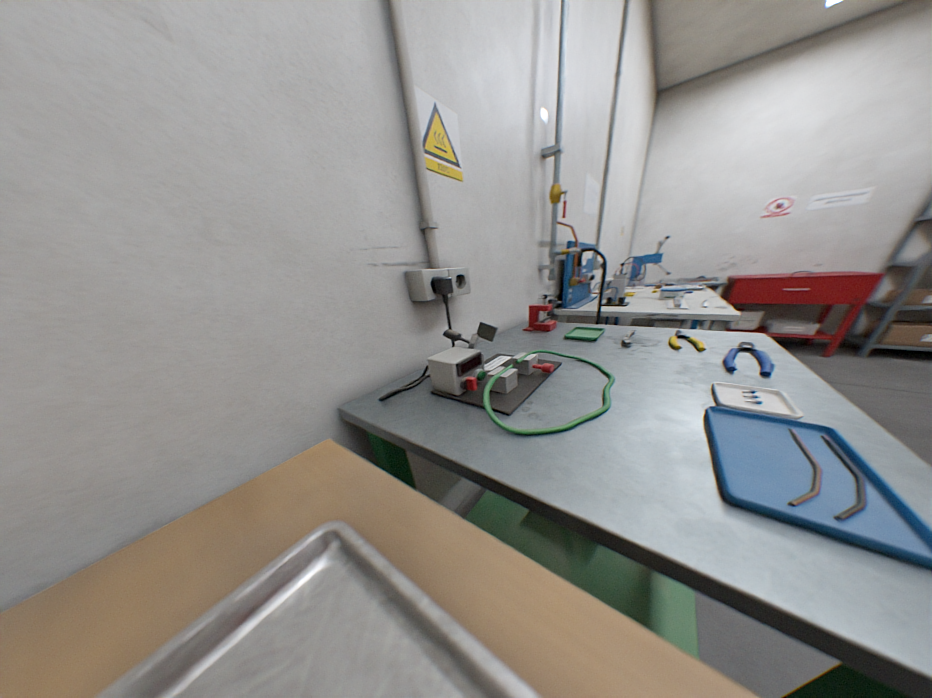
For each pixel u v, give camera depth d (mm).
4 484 204
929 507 194
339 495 242
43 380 209
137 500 263
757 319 2427
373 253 419
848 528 181
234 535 210
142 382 251
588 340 663
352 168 367
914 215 1936
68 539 234
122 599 171
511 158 683
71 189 202
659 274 2935
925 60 1684
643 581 607
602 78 1125
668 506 209
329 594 164
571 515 209
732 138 2245
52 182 196
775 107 2063
